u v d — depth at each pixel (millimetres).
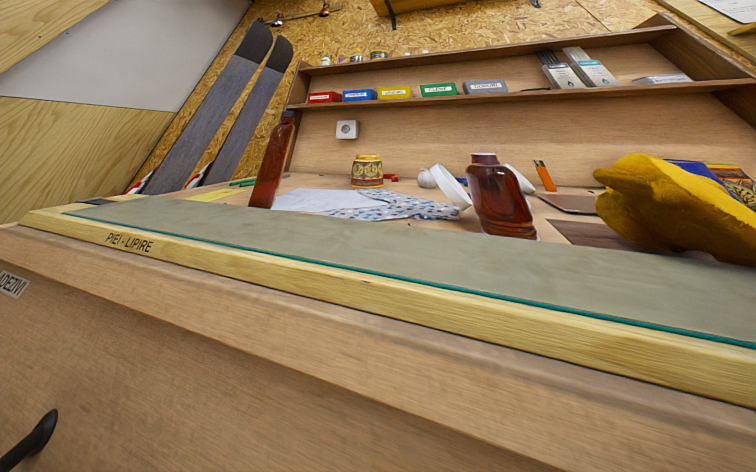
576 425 92
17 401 168
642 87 499
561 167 527
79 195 821
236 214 268
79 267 206
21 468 144
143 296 173
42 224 267
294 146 788
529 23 873
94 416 150
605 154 518
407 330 124
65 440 147
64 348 182
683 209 174
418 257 170
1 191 684
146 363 160
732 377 93
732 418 85
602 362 103
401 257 170
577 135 559
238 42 1507
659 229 189
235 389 139
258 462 119
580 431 91
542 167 478
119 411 148
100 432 144
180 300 164
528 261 165
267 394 134
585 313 117
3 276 246
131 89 1028
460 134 646
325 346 127
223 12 1607
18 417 162
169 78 1185
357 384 115
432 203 352
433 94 660
